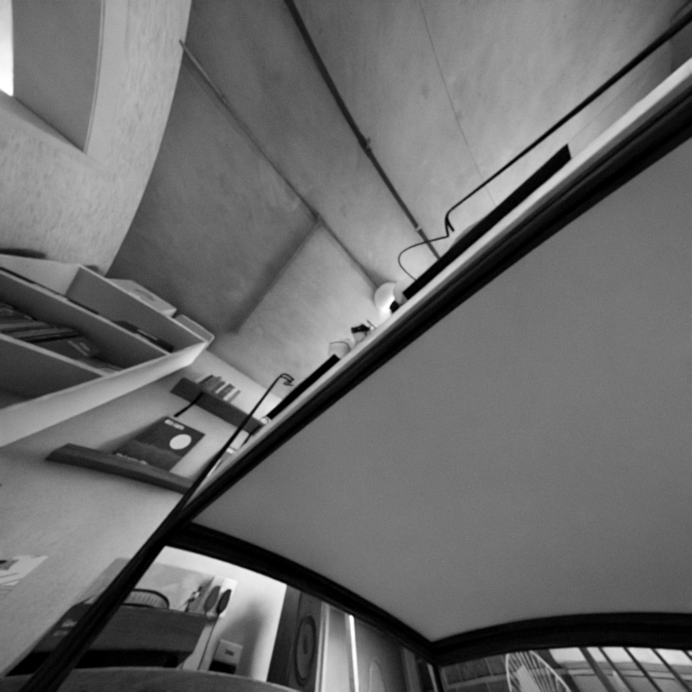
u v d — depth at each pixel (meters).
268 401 2.060
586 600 0.640
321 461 0.426
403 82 1.236
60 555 0.870
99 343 1.252
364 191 1.419
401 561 0.611
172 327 1.537
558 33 1.222
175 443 1.241
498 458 0.423
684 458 0.404
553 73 1.265
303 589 0.598
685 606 0.602
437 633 0.788
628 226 0.248
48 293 1.143
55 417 0.993
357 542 0.570
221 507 0.485
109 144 1.211
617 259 0.262
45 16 1.036
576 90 1.296
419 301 0.277
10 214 1.186
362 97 1.251
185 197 1.438
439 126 1.305
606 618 0.651
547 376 0.335
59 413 0.987
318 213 1.469
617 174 0.209
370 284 1.691
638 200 0.239
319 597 0.618
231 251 1.573
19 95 1.120
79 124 1.137
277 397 2.208
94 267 1.569
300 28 1.127
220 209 1.461
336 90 1.187
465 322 0.292
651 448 0.398
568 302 0.282
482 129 1.321
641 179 0.232
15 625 0.788
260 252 1.576
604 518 0.491
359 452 0.416
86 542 0.907
